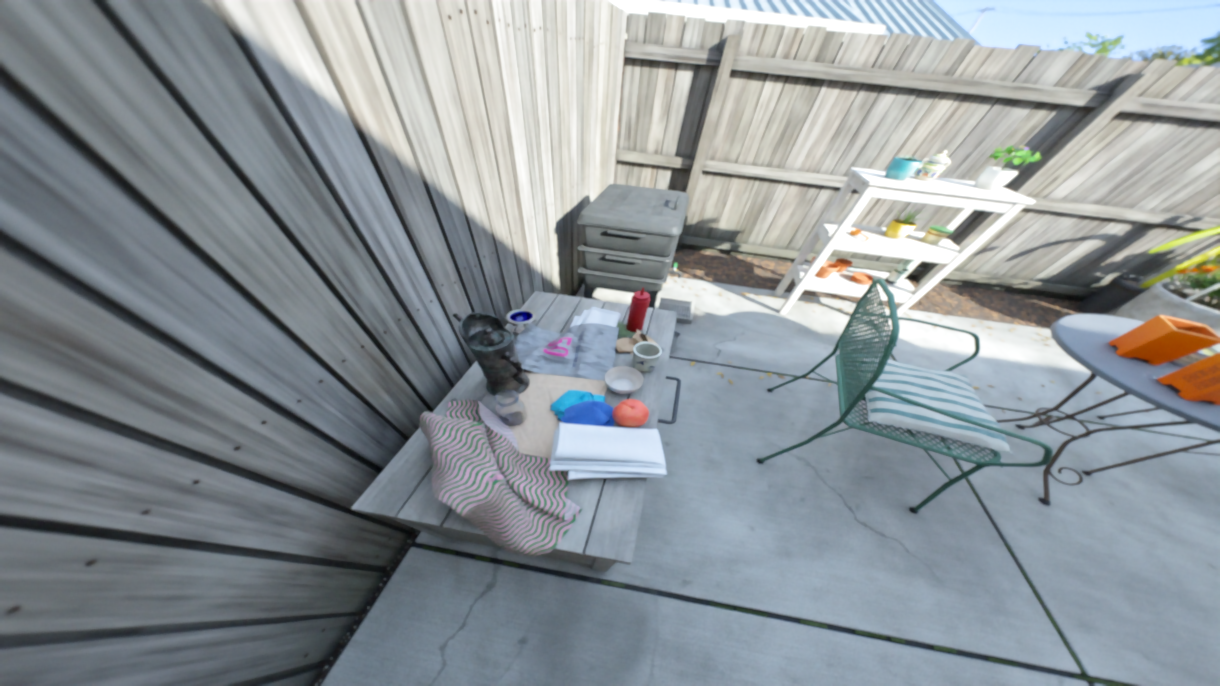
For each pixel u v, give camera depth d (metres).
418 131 0.683
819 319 2.187
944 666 0.905
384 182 0.645
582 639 0.890
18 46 0.277
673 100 2.084
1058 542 1.188
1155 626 1.015
